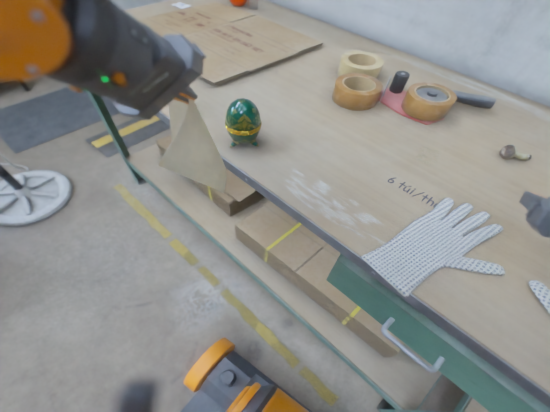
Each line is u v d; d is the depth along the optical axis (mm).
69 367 1112
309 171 627
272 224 1168
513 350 420
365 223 548
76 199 1604
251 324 1233
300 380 1113
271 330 1221
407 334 563
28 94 2191
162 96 353
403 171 637
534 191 614
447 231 537
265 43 955
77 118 2027
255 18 1079
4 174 1416
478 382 495
